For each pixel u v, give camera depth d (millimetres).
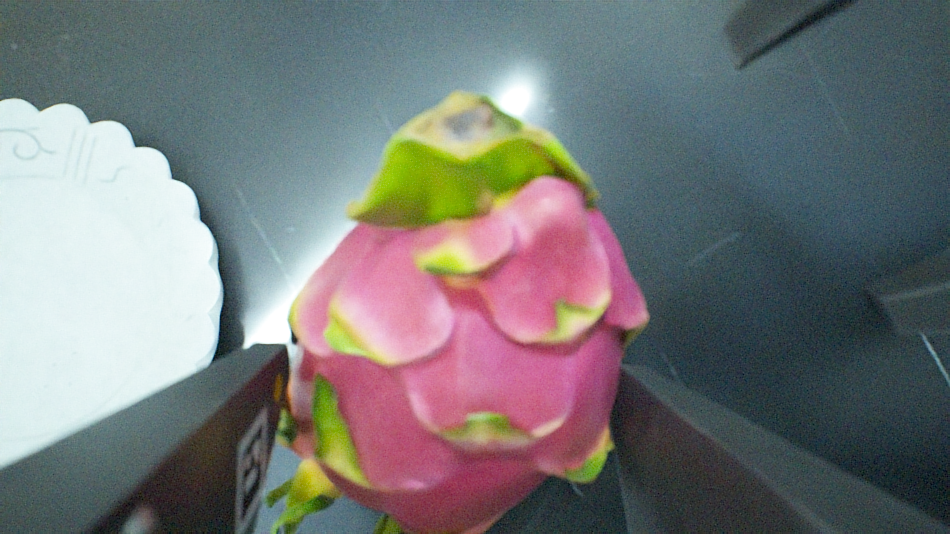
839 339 283
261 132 269
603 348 117
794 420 275
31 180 242
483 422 106
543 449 120
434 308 105
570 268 103
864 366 282
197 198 262
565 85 287
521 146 97
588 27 292
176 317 236
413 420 115
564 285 104
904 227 294
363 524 251
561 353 109
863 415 279
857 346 283
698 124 291
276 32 276
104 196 243
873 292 101
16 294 239
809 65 301
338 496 174
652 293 277
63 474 67
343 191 269
